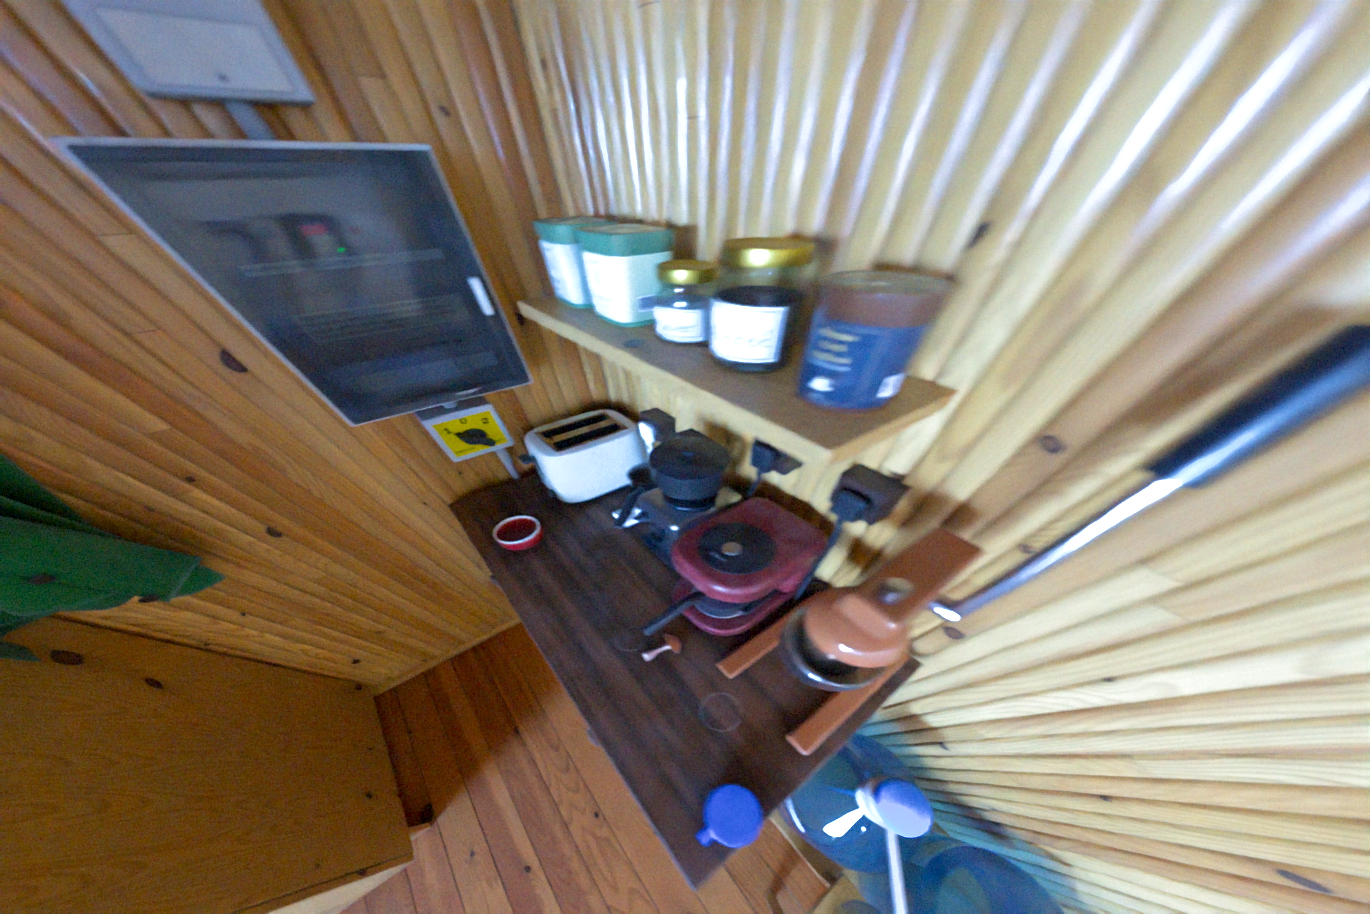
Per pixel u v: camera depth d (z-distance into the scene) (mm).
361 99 442
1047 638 417
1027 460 326
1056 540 245
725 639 615
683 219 452
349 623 986
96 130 368
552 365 811
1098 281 237
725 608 598
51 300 418
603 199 534
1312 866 349
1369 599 231
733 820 426
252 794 683
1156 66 183
